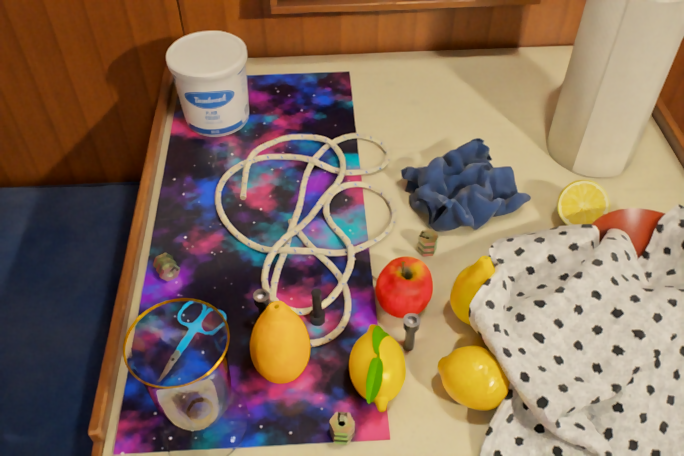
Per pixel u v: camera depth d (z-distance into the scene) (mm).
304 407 700
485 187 872
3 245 1201
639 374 671
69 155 1278
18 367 1036
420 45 1141
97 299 1119
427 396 710
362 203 899
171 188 922
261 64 1124
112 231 1229
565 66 1111
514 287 764
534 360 671
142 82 1166
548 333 679
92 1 1051
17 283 1145
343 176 917
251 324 770
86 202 1275
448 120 1019
